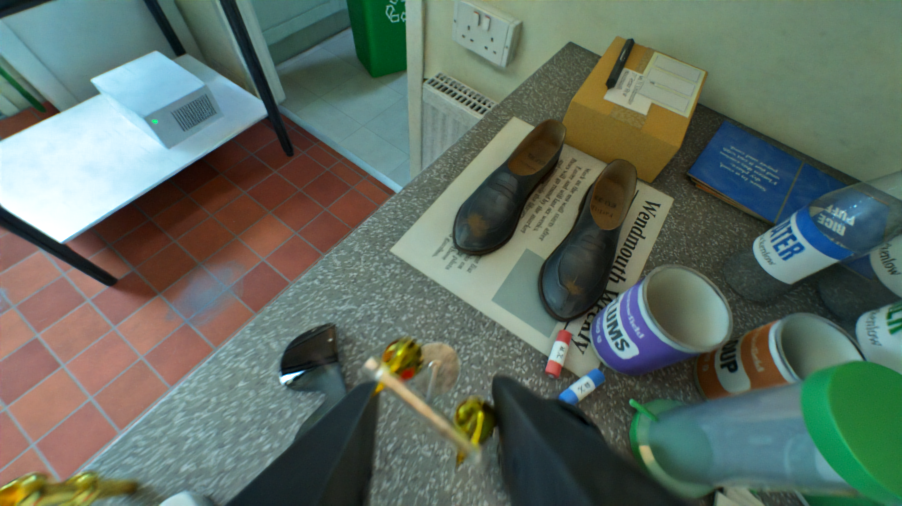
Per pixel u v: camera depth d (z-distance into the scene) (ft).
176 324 4.088
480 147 1.737
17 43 4.222
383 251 1.406
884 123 1.675
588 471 0.239
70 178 4.046
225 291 4.330
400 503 1.012
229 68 5.701
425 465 1.063
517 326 1.298
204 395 1.102
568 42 2.273
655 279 1.128
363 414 0.364
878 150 1.749
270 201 5.027
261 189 5.115
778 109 1.876
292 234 4.800
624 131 1.589
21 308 4.024
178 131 4.349
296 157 5.470
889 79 1.575
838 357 1.033
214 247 4.604
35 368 3.742
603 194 1.566
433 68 3.123
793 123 1.878
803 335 1.091
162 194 4.927
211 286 4.345
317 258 4.657
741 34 1.769
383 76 6.602
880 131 1.700
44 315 4.009
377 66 6.370
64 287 4.182
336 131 5.807
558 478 0.250
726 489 1.081
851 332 1.414
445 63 3.007
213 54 5.714
